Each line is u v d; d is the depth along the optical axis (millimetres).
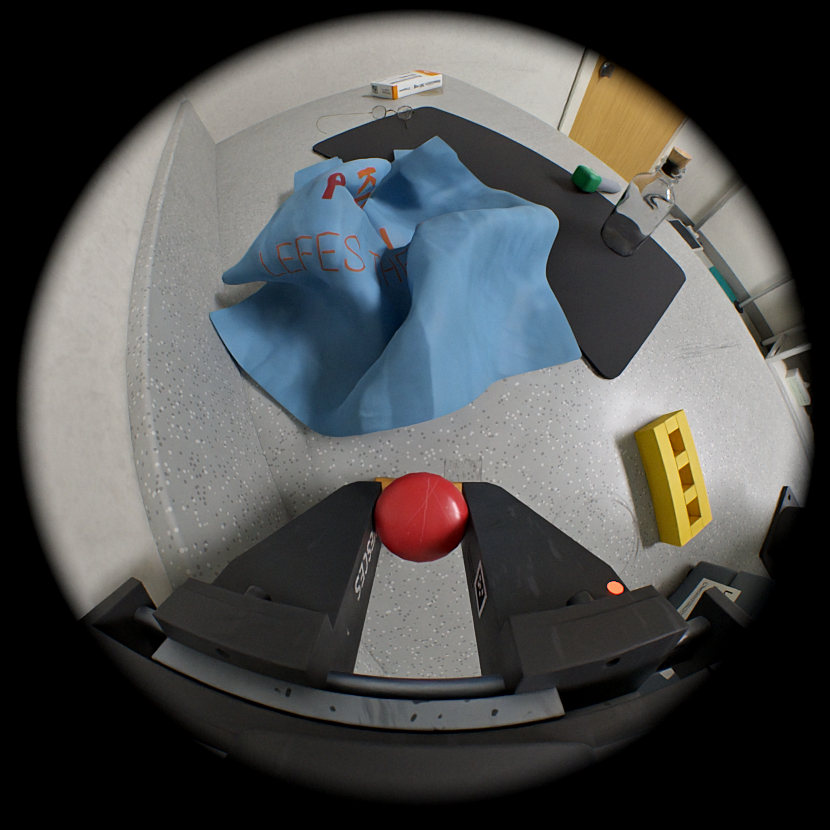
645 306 171
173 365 98
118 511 56
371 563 83
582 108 521
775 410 149
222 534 87
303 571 57
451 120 241
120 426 71
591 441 154
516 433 158
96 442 57
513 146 223
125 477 65
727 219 987
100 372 66
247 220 211
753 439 145
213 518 87
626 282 176
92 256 67
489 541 71
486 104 266
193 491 83
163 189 114
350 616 53
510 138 228
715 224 1086
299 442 161
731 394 156
